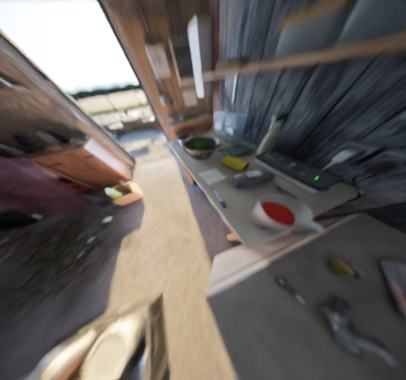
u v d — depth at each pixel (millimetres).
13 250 1252
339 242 348
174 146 928
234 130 914
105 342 546
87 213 1527
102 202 1520
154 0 944
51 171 1304
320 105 411
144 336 652
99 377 480
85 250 1155
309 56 262
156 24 1026
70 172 1423
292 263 324
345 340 210
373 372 201
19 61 973
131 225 1318
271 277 307
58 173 1358
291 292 273
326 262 317
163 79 1336
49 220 1512
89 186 1685
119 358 509
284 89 480
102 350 530
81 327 716
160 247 1104
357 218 394
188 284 880
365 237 350
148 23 1008
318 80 383
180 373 615
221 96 837
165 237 1170
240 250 734
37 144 1431
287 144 593
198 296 825
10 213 1331
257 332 245
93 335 632
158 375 556
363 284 279
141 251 1096
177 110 1689
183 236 1157
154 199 1580
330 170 490
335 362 211
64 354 522
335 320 226
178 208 1421
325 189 422
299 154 568
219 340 678
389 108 301
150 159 2461
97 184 1735
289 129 546
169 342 693
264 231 363
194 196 1539
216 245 1061
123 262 1043
